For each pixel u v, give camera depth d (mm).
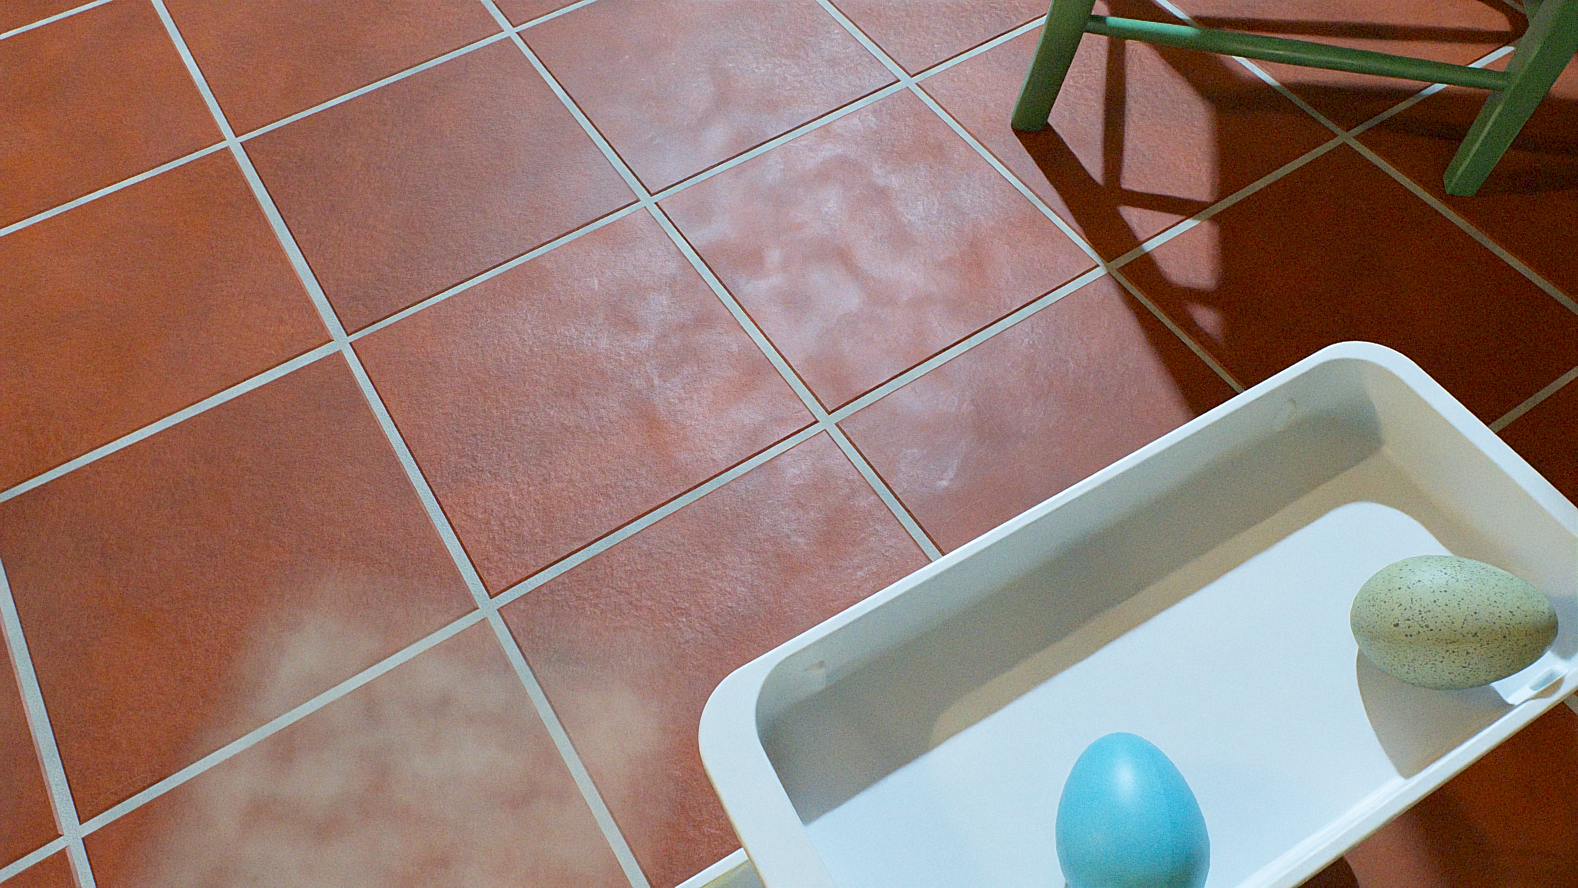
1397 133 1120
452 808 776
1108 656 528
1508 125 996
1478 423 543
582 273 1038
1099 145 1118
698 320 1006
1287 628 534
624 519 897
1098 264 1035
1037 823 488
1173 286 1018
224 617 857
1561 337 979
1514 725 463
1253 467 583
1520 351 972
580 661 833
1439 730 507
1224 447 581
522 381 973
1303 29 1208
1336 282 1017
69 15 1257
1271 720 510
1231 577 549
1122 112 1143
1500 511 540
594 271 1039
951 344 987
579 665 831
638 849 759
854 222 1067
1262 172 1094
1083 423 939
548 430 945
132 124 1158
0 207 1097
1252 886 470
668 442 936
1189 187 1084
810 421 945
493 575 872
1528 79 955
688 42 1214
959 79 1174
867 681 524
